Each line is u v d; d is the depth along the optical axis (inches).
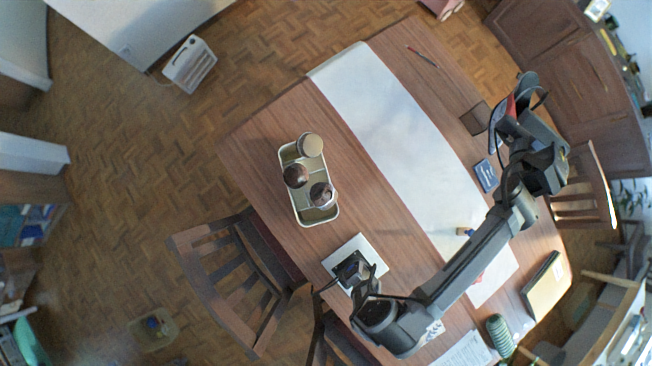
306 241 30.43
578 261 59.47
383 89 31.46
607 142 43.09
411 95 31.45
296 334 58.47
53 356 55.55
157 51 57.23
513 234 12.67
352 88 31.44
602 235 59.94
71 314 57.47
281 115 31.24
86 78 62.18
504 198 13.05
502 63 62.80
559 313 58.45
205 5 55.07
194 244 59.58
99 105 61.59
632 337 25.93
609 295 51.71
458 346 29.59
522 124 14.15
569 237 59.95
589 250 59.66
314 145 25.47
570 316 53.17
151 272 59.02
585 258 59.50
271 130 31.13
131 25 43.60
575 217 60.31
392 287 30.15
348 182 30.83
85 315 57.64
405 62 31.74
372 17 63.13
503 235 12.93
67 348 56.31
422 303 12.51
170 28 53.73
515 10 48.75
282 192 30.74
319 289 30.11
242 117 61.35
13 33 37.88
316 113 31.27
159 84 61.64
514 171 15.12
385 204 30.71
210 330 58.30
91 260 58.88
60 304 57.55
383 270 29.82
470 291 30.07
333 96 31.37
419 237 30.51
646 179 40.40
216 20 62.40
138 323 56.99
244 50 62.39
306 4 63.28
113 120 61.30
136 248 59.35
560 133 61.10
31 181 44.49
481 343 29.58
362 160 30.98
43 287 57.70
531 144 15.05
